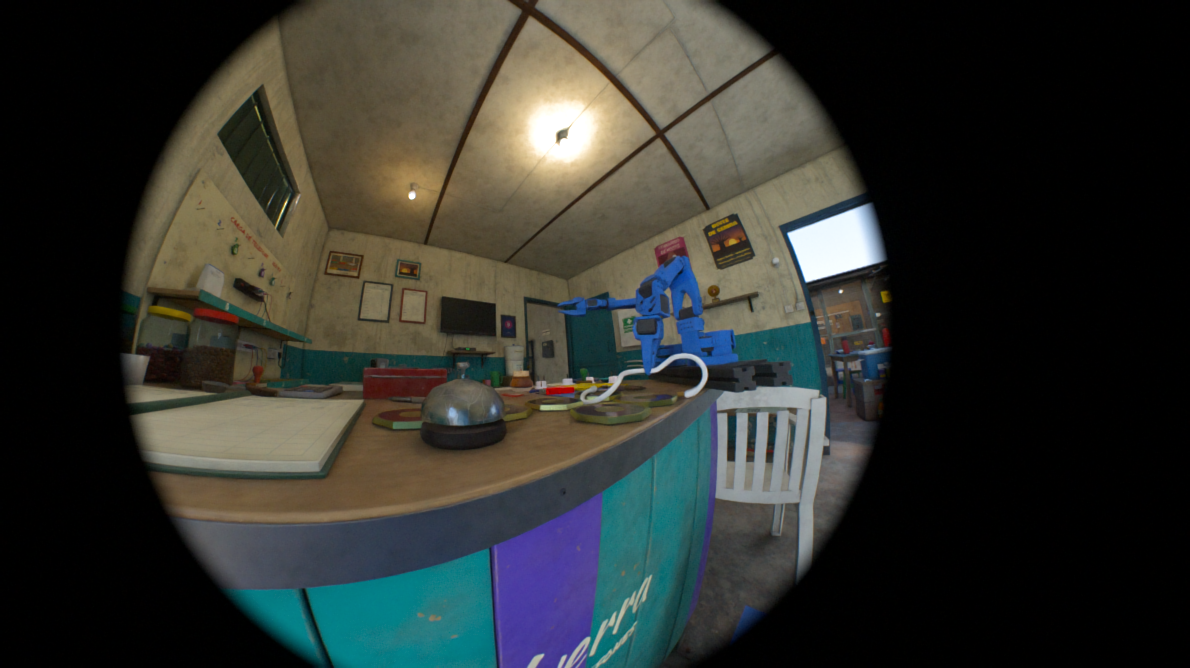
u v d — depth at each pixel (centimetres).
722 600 33.0
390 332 221.2
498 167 154.5
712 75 63.8
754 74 52.3
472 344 268.1
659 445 19.2
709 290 175.5
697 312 36.1
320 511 6.1
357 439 15.9
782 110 62.1
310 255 167.0
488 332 270.2
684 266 39.3
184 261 40.8
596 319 308.0
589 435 17.7
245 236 74.6
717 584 39.7
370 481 9.4
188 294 36.0
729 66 55.1
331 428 15.3
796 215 103.6
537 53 73.7
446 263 270.8
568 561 13.9
